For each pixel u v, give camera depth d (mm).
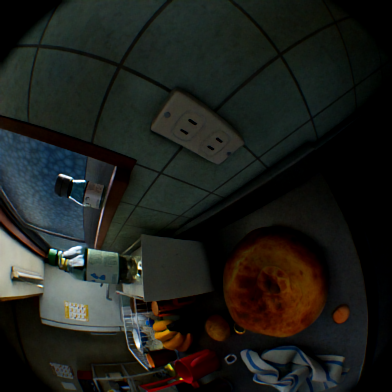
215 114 123
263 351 167
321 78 83
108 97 92
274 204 275
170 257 277
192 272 291
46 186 235
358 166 216
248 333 220
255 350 187
